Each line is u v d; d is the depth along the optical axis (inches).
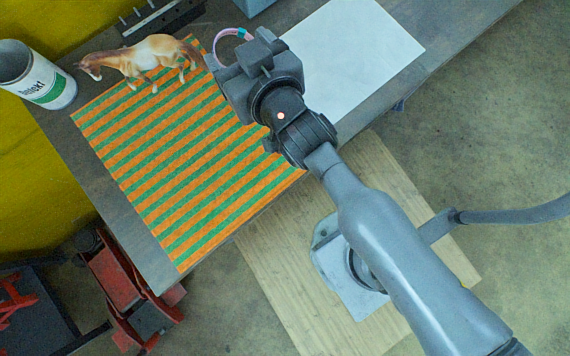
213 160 22.31
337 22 25.20
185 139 22.62
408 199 29.19
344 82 24.00
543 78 62.13
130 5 25.25
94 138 22.52
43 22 21.73
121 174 21.96
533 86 61.69
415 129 59.20
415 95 60.80
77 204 46.02
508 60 62.91
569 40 64.21
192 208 21.51
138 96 23.30
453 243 28.35
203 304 51.57
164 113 23.05
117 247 52.20
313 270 27.61
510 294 52.76
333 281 20.94
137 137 22.60
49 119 22.95
